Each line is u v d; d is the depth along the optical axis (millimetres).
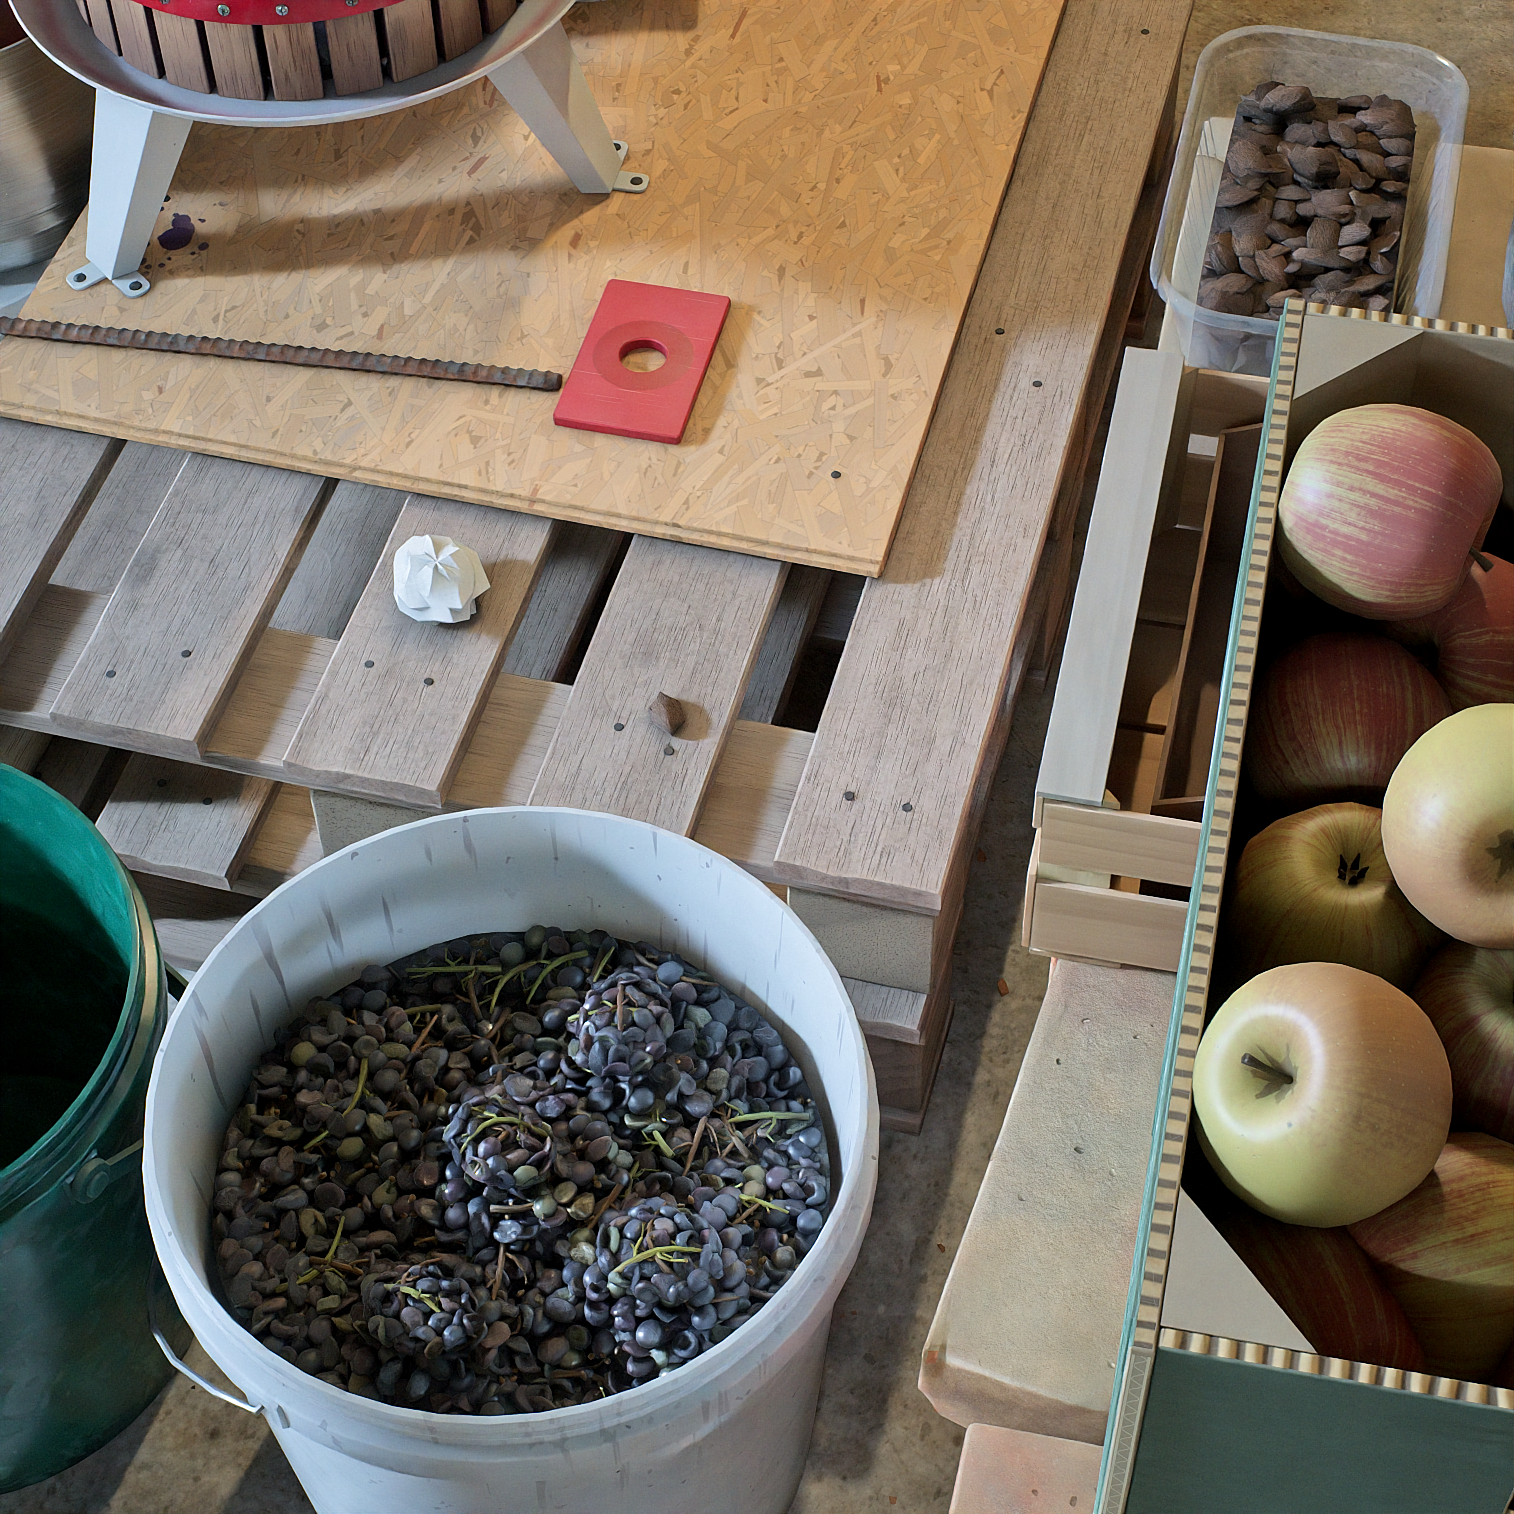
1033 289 1935
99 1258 1579
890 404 1846
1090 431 2029
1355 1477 759
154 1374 1713
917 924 1677
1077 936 1356
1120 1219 1289
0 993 1799
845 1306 1764
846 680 1724
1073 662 1325
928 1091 1839
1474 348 961
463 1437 1342
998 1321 1258
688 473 1811
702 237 1950
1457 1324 773
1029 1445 1221
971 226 1952
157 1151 1430
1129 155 2020
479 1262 1463
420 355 1883
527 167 1999
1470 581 925
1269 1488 775
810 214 1963
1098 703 1309
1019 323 1914
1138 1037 1349
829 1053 1516
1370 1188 753
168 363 1883
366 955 1598
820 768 1682
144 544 1803
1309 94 1565
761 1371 1383
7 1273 1515
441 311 1909
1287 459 963
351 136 2024
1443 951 845
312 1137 1519
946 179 1983
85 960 1731
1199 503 1525
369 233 1959
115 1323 1635
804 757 1708
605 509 1793
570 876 1588
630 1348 1431
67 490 1834
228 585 1781
